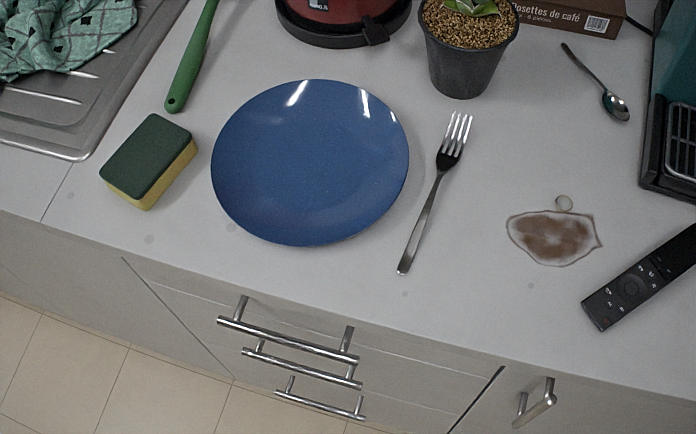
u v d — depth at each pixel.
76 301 1.108
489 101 0.660
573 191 0.598
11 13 0.758
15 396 1.386
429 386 0.799
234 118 0.638
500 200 0.596
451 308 0.542
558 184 0.603
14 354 1.444
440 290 0.551
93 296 0.996
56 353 1.445
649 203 0.588
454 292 0.550
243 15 0.746
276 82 0.685
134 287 0.823
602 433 0.785
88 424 1.352
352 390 0.984
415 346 0.649
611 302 0.523
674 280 0.544
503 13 0.593
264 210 0.589
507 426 0.902
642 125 0.638
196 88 0.686
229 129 0.632
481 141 0.633
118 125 0.665
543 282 0.550
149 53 0.715
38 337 1.468
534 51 0.698
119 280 0.817
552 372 0.517
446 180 0.610
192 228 0.593
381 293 0.552
